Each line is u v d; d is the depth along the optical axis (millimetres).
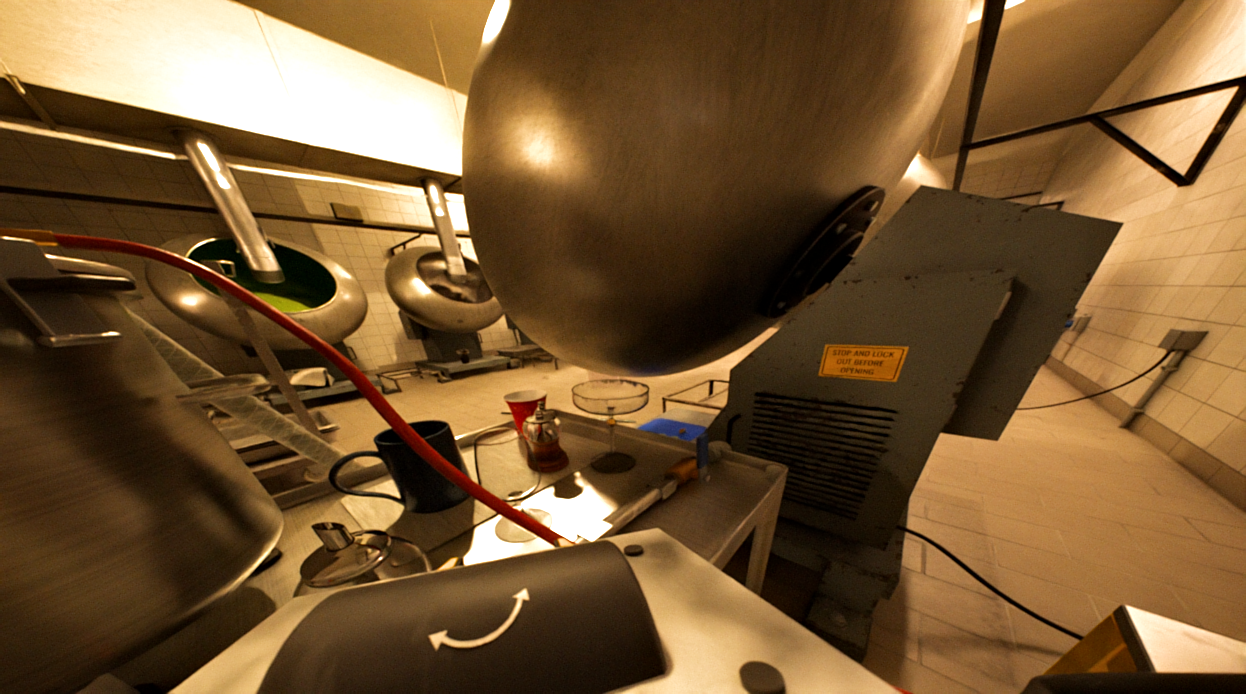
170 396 226
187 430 229
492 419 2286
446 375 3655
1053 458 1359
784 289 769
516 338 5904
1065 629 659
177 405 229
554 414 737
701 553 321
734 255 583
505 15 447
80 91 1615
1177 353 1409
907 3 425
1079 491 1141
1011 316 505
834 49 415
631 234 525
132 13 1655
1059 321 478
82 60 1598
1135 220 2202
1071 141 4694
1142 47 3238
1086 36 3042
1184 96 1694
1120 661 242
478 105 509
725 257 580
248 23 1910
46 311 156
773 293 764
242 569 246
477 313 3414
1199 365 1321
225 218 2162
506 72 456
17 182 2031
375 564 243
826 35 404
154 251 251
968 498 1140
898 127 561
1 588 157
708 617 64
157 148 2887
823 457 668
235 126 1973
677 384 2927
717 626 61
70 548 173
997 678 619
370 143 2424
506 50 450
